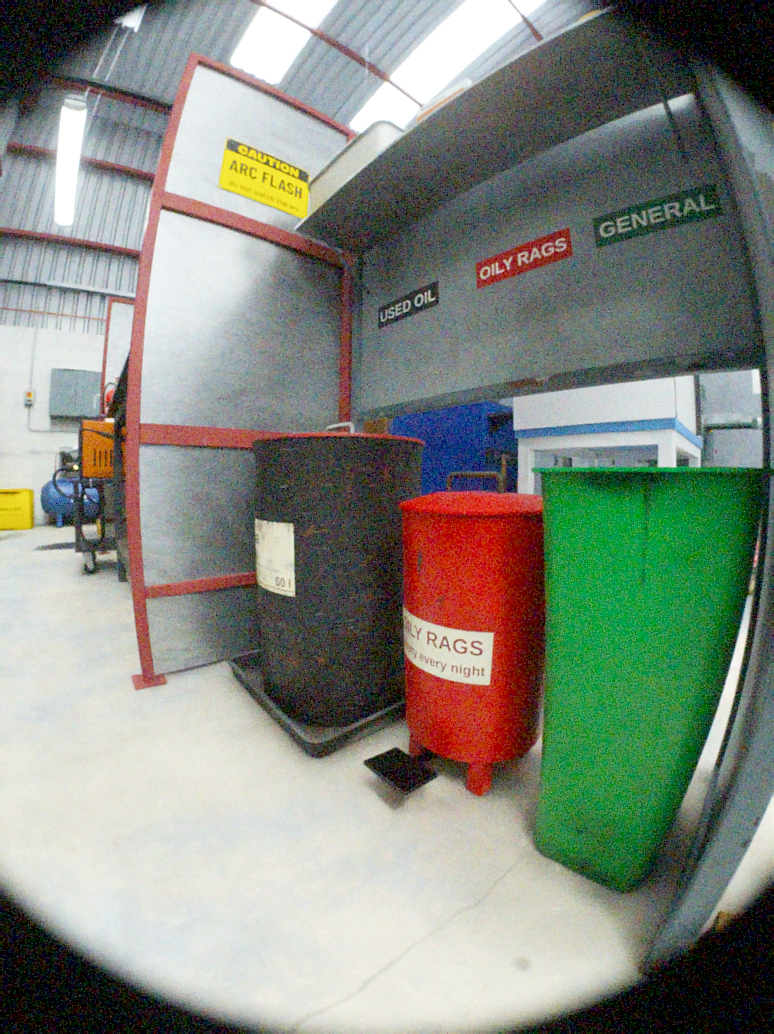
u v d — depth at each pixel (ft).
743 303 1.506
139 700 2.512
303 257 3.609
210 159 2.850
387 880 1.267
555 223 2.254
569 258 2.216
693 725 0.937
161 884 1.118
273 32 10.437
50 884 0.946
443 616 1.736
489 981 0.798
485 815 1.621
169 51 10.035
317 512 2.297
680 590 0.973
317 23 10.419
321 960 0.897
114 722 2.195
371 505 2.350
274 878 1.246
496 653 1.659
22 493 11.032
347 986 0.801
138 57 9.844
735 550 0.861
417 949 0.949
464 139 2.145
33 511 11.955
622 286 1.988
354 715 2.381
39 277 11.834
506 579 1.631
